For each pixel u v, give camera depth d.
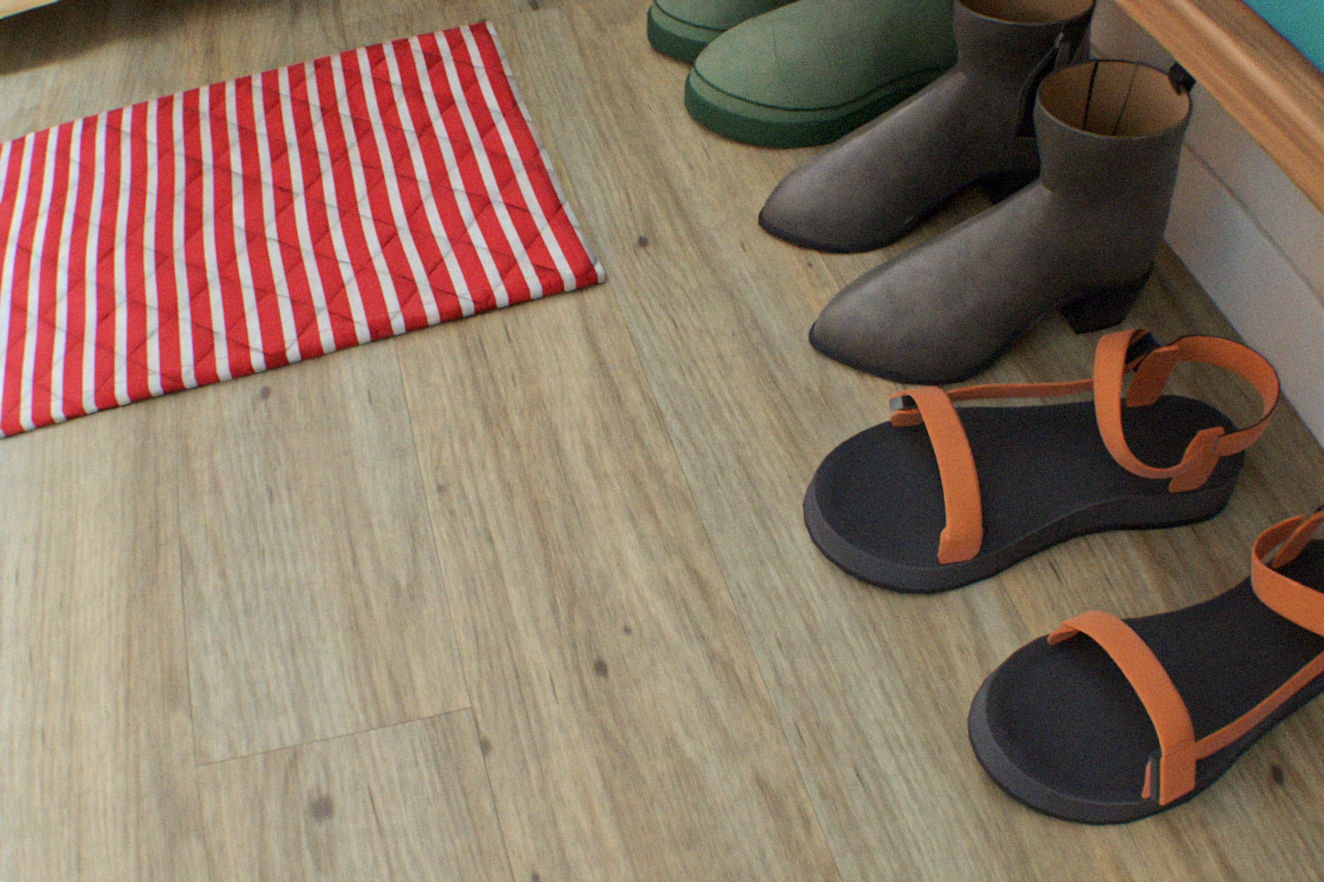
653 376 0.731
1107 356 0.633
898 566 0.612
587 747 0.567
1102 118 0.690
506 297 0.760
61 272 0.776
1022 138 0.786
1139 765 0.541
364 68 0.938
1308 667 0.534
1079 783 0.531
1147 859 0.526
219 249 0.794
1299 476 0.689
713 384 0.728
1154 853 0.528
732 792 0.553
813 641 0.610
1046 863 0.527
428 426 0.700
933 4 0.848
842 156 0.782
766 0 0.931
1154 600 0.628
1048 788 0.523
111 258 0.788
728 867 0.528
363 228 0.809
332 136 0.882
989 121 0.773
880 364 0.727
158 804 0.532
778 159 0.881
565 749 0.566
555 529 0.654
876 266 0.733
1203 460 0.618
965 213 0.846
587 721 0.577
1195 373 0.746
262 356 0.720
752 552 0.647
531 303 0.771
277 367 0.729
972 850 0.533
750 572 0.638
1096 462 0.659
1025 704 0.559
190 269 0.780
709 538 0.652
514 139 0.872
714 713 0.582
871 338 0.717
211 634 0.600
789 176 0.798
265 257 0.788
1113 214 0.678
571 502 0.666
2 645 0.585
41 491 0.657
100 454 0.678
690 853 0.532
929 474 0.661
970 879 0.523
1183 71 0.631
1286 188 0.697
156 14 1.035
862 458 0.662
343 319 0.742
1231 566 0.644
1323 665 0.541
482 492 0.669
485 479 0.675
